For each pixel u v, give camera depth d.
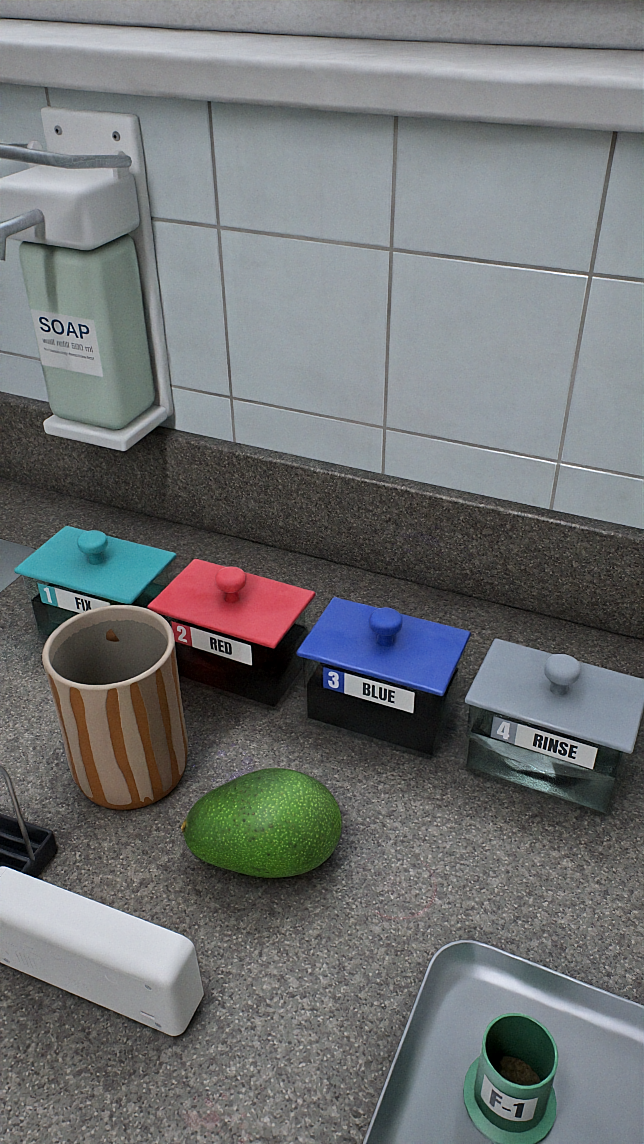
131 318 0.796
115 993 0.509
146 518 0.953
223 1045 0.516
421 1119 0.482
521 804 0.650
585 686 0.637
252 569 0.879
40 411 0.937
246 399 0.846
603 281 0.660
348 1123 0.483
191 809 0.593
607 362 0.690
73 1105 0.492
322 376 0.798
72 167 0.669
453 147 0.652
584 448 0.735
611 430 0.718
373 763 0.681
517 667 0.653
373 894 0.592
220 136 0.718
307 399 0.818
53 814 0.645
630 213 0.629
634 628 0.787
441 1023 0.522
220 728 0.711
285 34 0.753
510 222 0.664
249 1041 0.517
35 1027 0.525
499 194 0.656
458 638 0.679
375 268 0.724
